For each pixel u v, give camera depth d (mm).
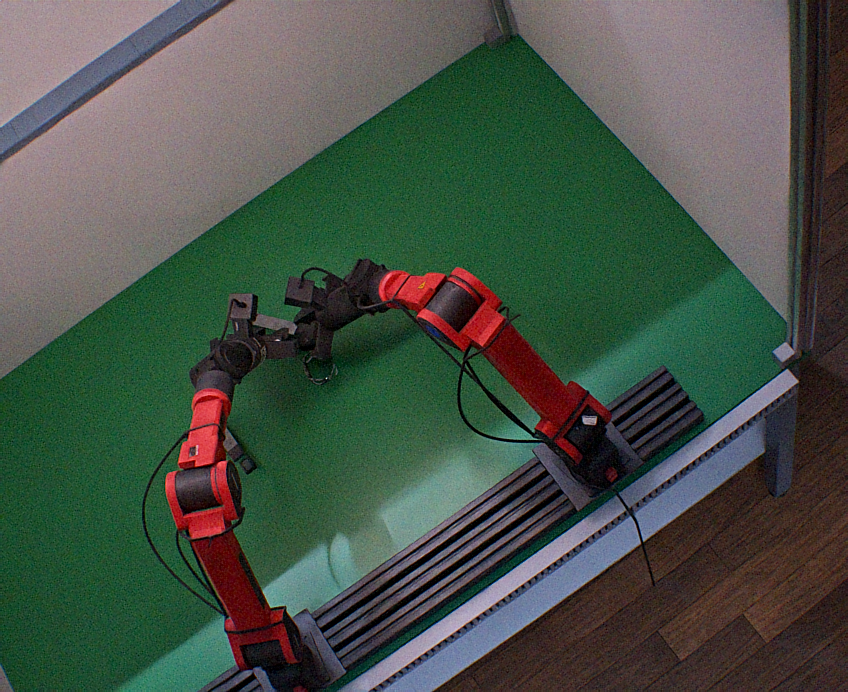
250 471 2285
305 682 2028
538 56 2510
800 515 2772
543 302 2292
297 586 2182
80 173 2214
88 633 2232
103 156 2216
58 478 2373
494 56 2533
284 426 2310
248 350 2112
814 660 2637
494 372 2260
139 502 2314
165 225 2440
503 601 2125
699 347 2191
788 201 1826
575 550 2133
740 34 1611
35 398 2456
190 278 2484
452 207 2414
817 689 2611
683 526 2825
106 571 2273
